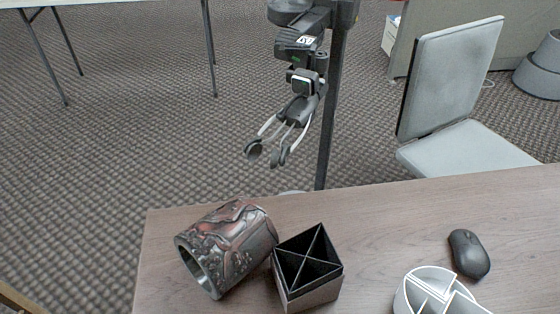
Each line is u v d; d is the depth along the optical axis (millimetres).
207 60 2778
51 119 2187
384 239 720
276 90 2473
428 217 763
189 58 2798
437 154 1316
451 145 1357
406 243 713
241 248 574
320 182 1408
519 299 629
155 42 3001
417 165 1292
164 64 2721
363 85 2545
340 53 1012
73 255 1492
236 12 3526
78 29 3179
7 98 2350
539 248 708
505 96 2478
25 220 1619
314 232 627
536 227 747
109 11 3504
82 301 1346
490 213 773
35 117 2199
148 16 3420
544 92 2419
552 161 1984
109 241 1547
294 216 759
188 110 2280
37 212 1655
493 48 1288
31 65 2684
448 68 1209
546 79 2376
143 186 1790
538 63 2423
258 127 2162
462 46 1182
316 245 644
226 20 3372
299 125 714
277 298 624
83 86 2473
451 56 1177
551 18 2450
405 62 2511
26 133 2082
